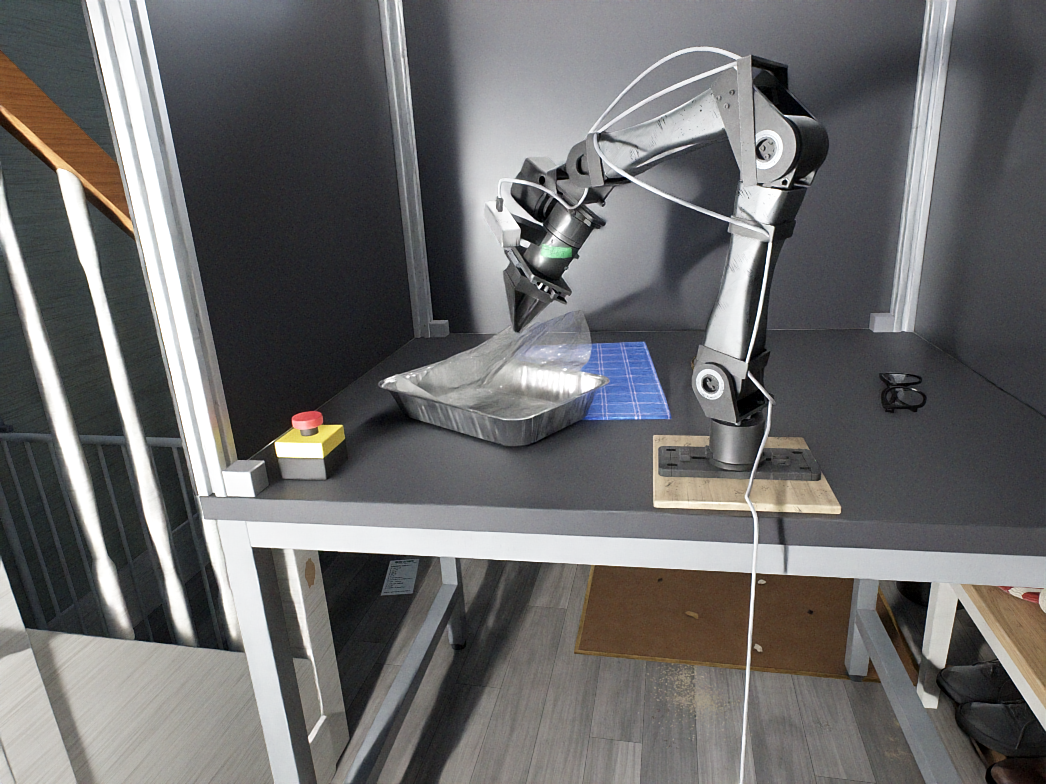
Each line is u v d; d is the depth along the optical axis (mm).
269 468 950
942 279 1318
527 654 1910
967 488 782
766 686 1744
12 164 1730
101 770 928
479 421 975
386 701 1465
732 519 753
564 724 1662
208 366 841
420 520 827
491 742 1621
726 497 772
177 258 779
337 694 1586
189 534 2366
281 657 977
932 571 740
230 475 860
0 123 808
